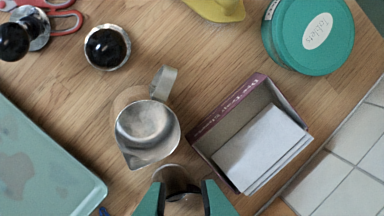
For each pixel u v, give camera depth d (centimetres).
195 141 55.0
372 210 45.0
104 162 58.7
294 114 58.4
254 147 58.2
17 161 56.2
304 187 59.8
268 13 56.8
